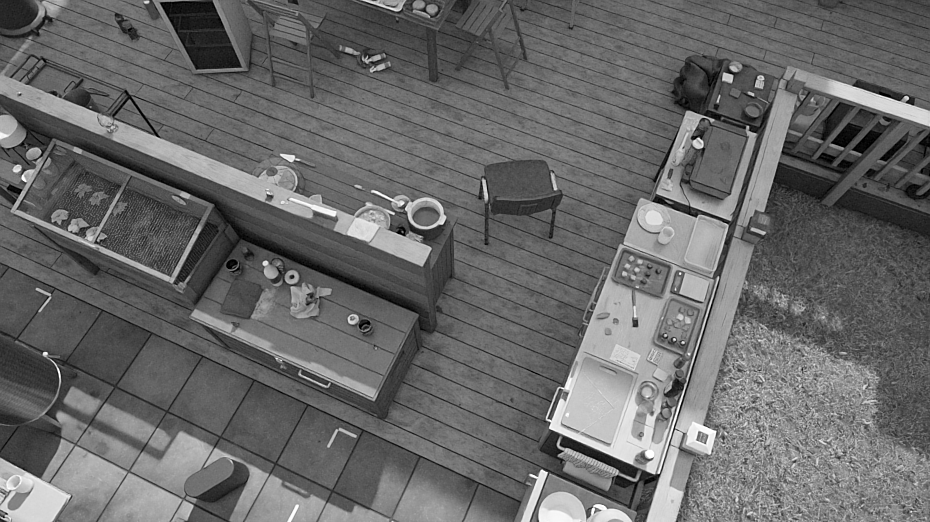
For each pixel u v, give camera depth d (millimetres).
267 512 4210
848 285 5339
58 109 4010
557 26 6012
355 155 5384
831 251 5481
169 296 4834
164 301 4817
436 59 5498
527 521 3415
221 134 5456
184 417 4460
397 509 4227
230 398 4520
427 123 5529
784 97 4560
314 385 4519
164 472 4306
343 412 4488
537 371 4628
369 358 4004
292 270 4214
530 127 5525
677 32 5997
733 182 4190
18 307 4784
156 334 4726
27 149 4418
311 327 4084
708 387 3679
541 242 5063
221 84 5678
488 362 4651
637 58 5862
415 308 4355
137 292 4844
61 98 4426
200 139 5443
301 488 4275
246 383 4566
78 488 4257
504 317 4797
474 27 5378
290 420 4461
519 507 4133
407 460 4358
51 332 4706
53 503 3435
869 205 5410
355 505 4234
